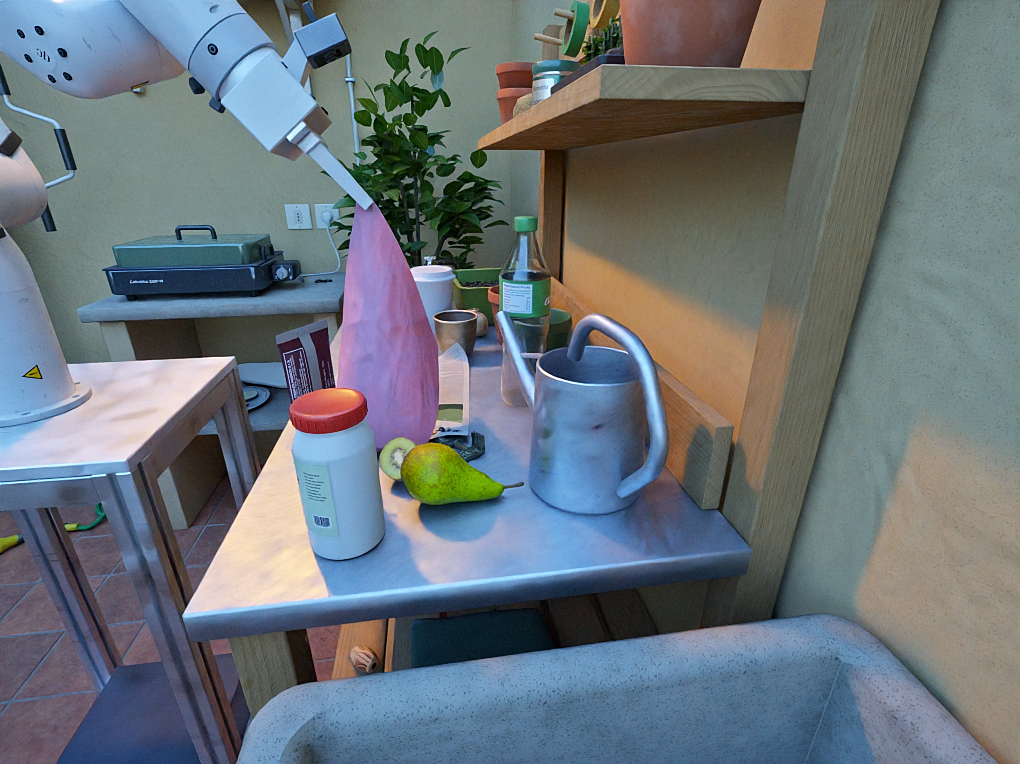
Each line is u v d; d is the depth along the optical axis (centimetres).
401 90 133.2
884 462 35.5
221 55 42.5
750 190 48.4
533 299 61.7
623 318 82.8
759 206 47.2
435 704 31.5
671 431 52.0
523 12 145.5
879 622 36.7
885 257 34.5
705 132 55.5
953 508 30.9
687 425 48.6
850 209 32.8
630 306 79.6
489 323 102.5
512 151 177.3
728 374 53.9
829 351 36.9
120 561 158.5
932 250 31.2
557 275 119.1
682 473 50.2
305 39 44.7
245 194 171.9
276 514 46.7
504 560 41.1
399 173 127.7
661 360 69.8
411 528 44.8
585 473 44.7
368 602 38.1
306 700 31.2
